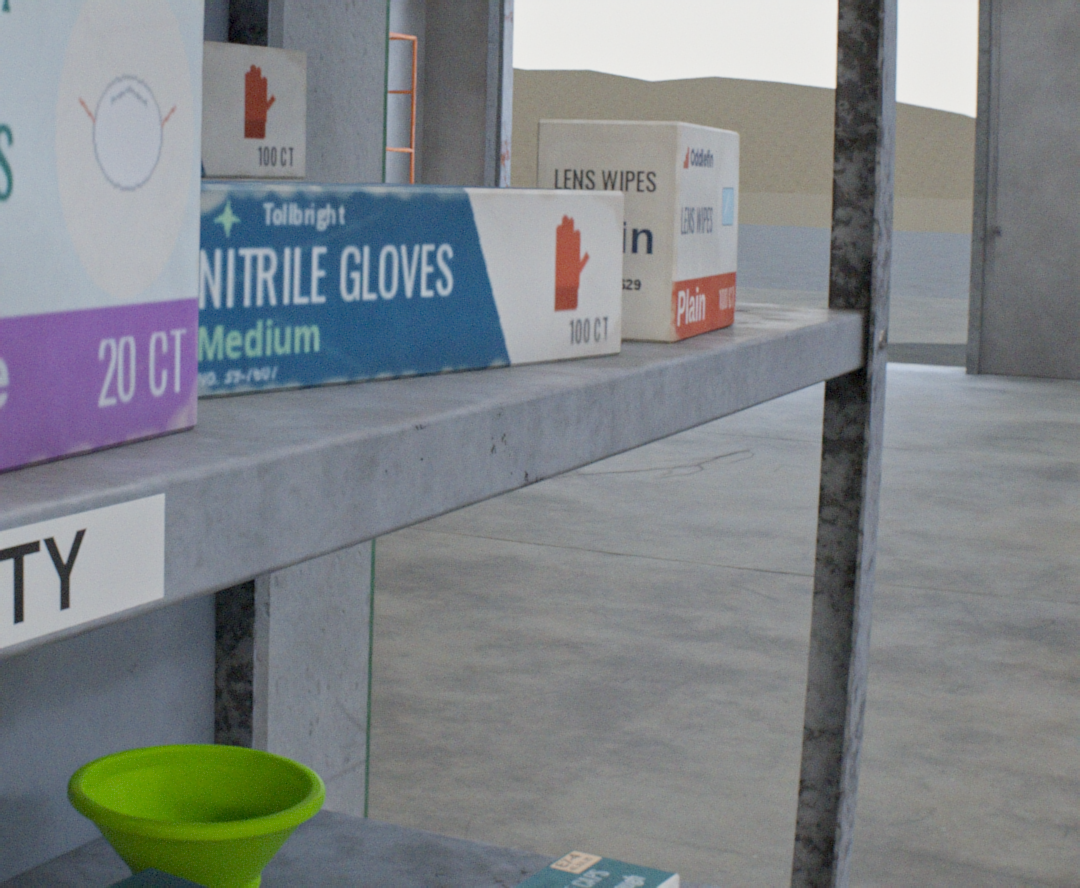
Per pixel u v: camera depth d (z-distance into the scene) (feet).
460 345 2.089
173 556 1.352
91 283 1.414
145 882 2.665
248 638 4.052
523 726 14.046
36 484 1.279
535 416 1.941
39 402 1.352
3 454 1.311
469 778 12.759
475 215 2.099
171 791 3.312
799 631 17.181
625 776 12.840
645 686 15.235
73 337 1.393
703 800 12.313
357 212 1.941
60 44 1.359
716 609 18.086
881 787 12.540
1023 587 19.065
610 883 2.709
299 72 2.991
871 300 3.251
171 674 3.941
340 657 4.715
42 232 1.349
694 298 2.632
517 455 1.904
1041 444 30.157
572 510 23.509
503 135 47.838
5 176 1.302
